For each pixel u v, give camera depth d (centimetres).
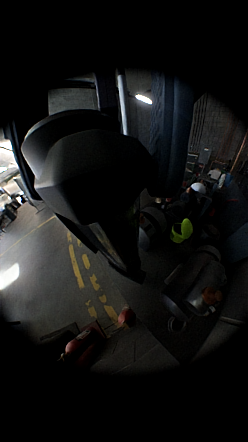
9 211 251.9
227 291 14.4
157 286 22.9
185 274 16.3
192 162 278.5
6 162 256.0
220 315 10.4
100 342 35.2
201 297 8.3
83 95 119.7
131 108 248.8
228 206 32.1
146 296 21.1
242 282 11.4
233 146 110.5
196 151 233.3
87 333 36.7
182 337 10.0
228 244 20.0
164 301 13.7
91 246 6.7
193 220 41.5
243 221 14.0
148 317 16.4
